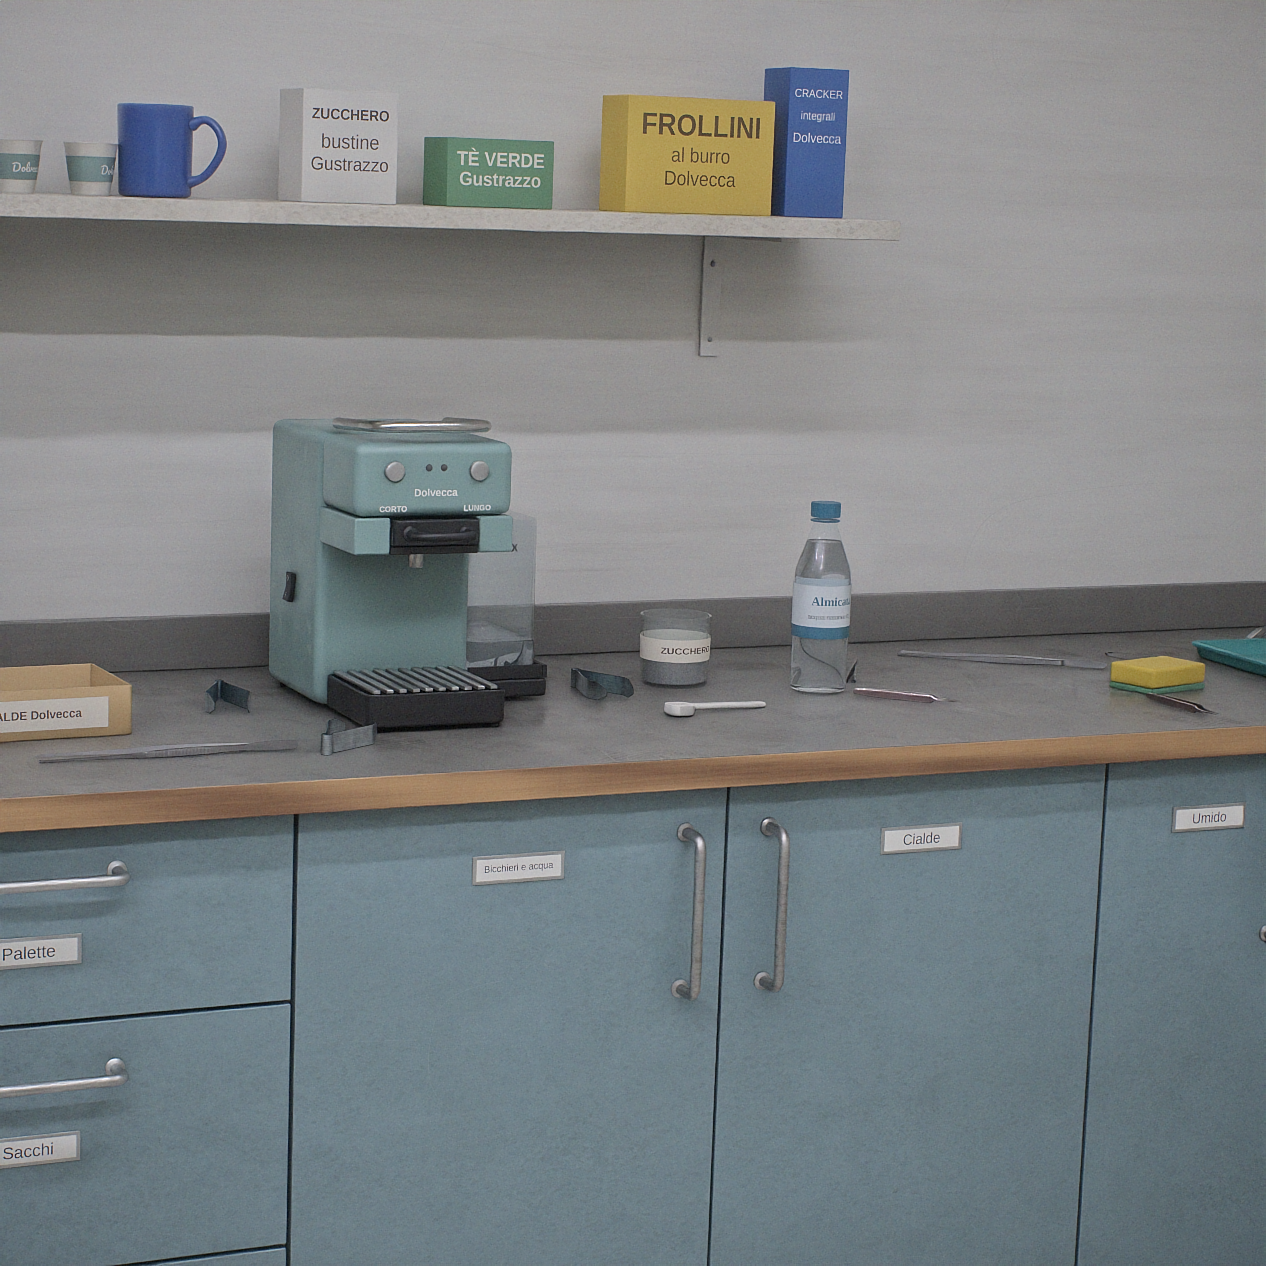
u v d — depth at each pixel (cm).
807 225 319.9
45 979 258.2
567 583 340.9
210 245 316.4
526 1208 282.3
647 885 282.4
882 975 295.5
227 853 263.5
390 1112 274.5
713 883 285.4
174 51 311.4
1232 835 311.5
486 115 327.5
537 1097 280.9
